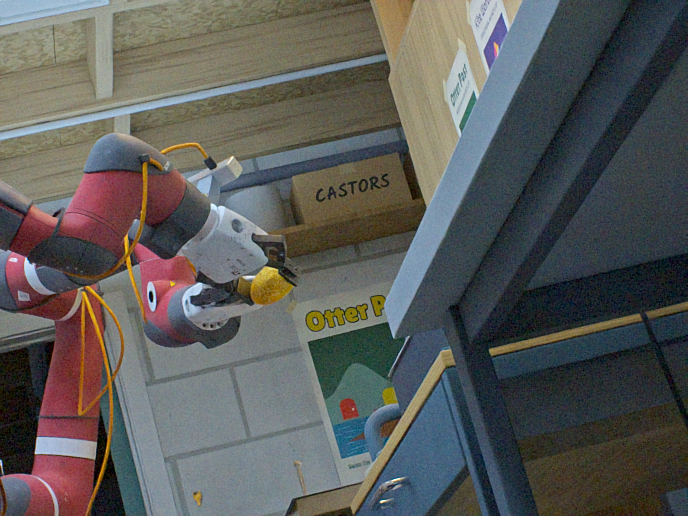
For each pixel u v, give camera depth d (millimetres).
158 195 2599
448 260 1602
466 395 1749
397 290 1746
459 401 1857
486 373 1726
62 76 5114
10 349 5578
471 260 1621
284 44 5213
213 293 2850
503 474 1698
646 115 1381
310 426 5538
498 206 1495
